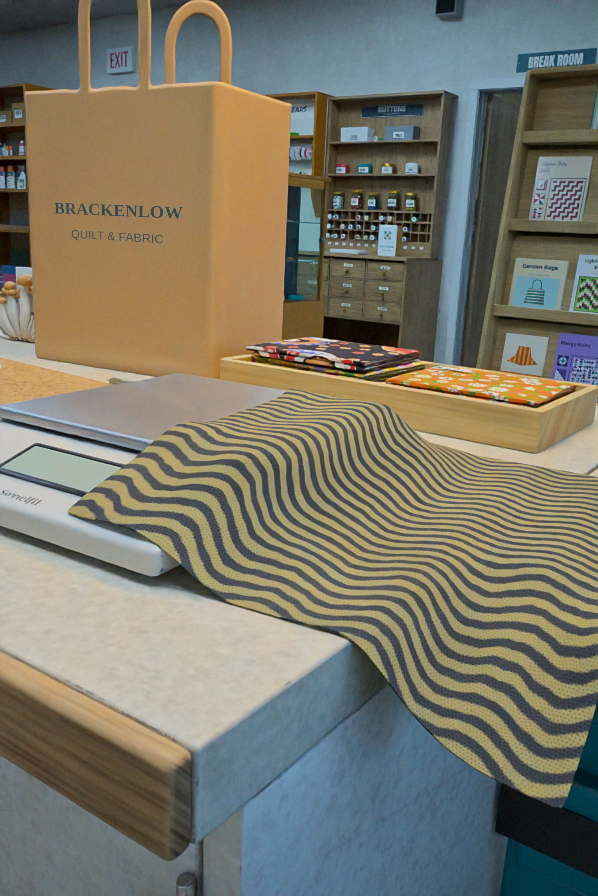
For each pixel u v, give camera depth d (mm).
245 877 296
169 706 278
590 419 748
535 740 334
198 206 810
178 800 253
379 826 394
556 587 392
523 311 3240
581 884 530
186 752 255
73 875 359
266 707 286
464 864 527
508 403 665
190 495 392
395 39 5614
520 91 5244
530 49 5114
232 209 825
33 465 444
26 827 375
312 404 546
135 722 268
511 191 3233
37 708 283
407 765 409
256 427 467
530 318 3230
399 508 487
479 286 5860
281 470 433
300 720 308
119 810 266
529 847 544
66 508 404
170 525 377
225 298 839
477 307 5903
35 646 313
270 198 883
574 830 522
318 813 336
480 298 5925
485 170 5554
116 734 262
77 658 306
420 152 5575
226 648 318
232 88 790
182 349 857
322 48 5950
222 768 270
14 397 732
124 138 837
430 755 434
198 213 812
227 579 368
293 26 6053
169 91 798
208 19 6482
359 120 5794
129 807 262
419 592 377
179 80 6767
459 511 489
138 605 351
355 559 408
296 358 780
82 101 853
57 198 898
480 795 527
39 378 826
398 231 5416
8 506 413
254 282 883
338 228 5930
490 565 412
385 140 5584
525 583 399
